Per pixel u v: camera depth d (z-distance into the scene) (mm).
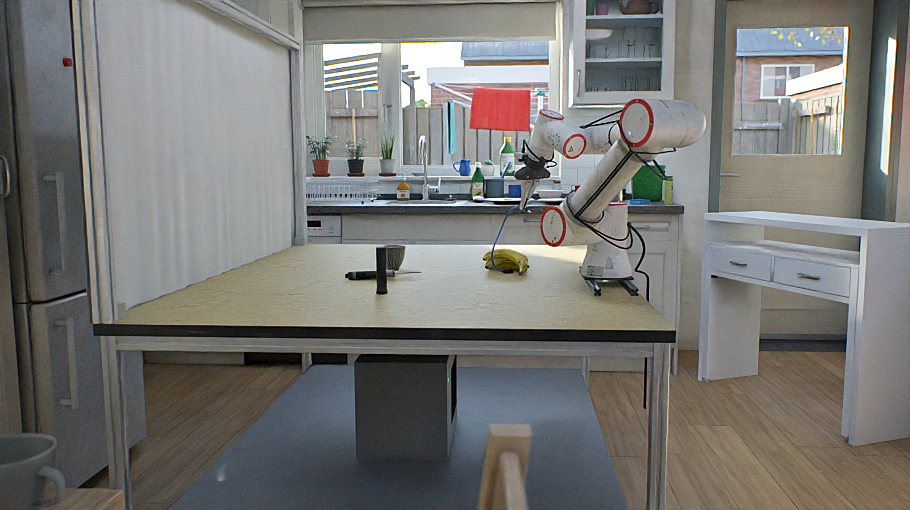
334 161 4814
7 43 2294
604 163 1941
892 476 2728
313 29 4631
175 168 2136
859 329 2967
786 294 4759
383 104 4717
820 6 4540
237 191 2610
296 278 2364
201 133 2316
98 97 1654
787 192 4688
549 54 4622
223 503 2023
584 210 2003
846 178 4649
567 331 1630
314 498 2050
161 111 2051
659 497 1671
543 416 2703
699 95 4385
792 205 4690
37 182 2341
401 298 2007
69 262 2509
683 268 4514
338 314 1799
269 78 2974
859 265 2953
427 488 2110
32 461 797
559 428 2580
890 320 3003
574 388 3035
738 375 3990
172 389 3819
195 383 3921
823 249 3490
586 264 2212
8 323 2310
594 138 2192
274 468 2253
